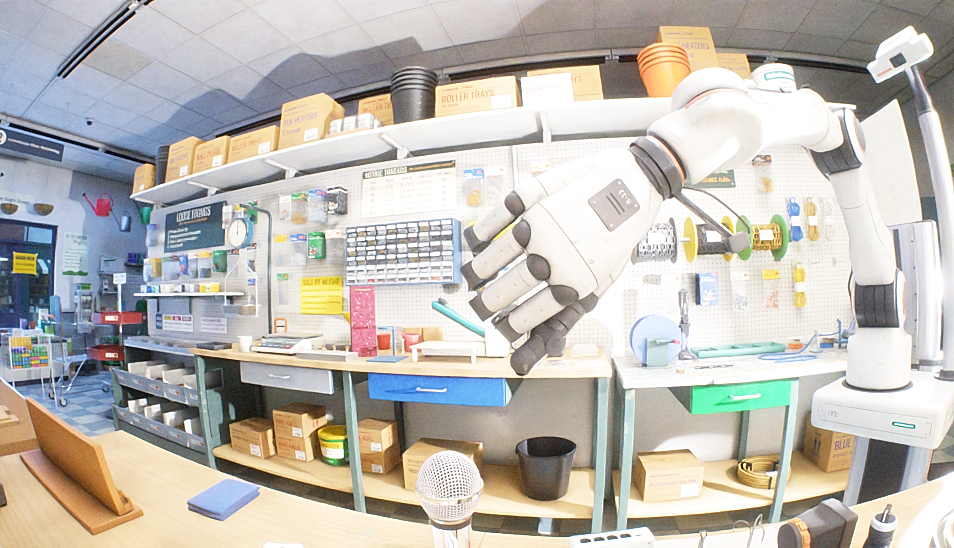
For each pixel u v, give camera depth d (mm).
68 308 4411
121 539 309
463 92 2100
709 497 1501
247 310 2246
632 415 1498
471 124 2177
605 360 1695
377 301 2450
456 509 280
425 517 1944
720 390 1404
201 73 2993
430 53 3231
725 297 1943
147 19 2057
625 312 2083
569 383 2138
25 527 238
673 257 1884
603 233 327
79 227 4648
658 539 389
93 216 4915
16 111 2428
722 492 1517
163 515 393
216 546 357
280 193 2697
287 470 1995
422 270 2282
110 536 305
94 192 4907
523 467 1768
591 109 1971
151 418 2472
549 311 338
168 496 446
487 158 2319
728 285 1942
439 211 2376
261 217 2734
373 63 3322
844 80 2862
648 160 333
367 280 2325
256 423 2301
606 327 2105
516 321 354
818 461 1497
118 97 2968
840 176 507
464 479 286
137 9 1818
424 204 2397
